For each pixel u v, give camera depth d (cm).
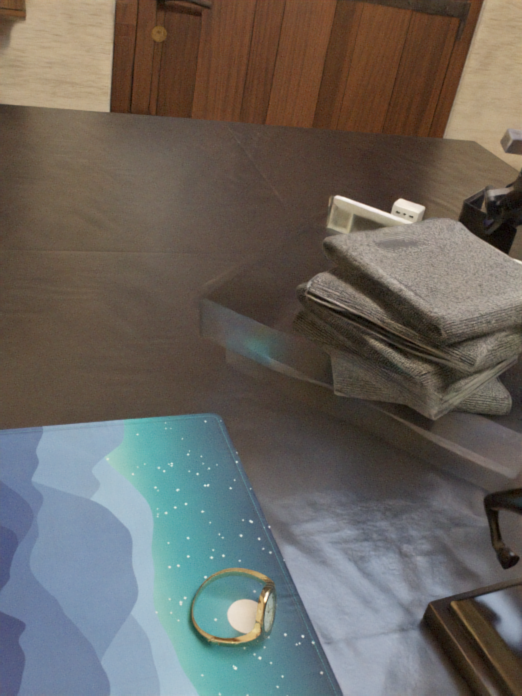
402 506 69.8
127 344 84.7
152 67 205.0
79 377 78.2
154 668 51.9
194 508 65.1
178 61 205.9
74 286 93.6
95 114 152.0
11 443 68.2
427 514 69.4
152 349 84.7
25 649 51.5
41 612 54.1
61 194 116.3
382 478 72.6
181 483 67.4
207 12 200.8
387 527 67.2
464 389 78.3
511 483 75.2
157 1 195.6
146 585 57.6
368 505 69.2
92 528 61.4
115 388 77.6
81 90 202.3
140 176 127.9
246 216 120.9
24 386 75.5
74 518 62.0
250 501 67.0
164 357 83.8
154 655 52.7
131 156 135.2
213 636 53.6
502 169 166.6
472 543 67.2
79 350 82.2
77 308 89.4
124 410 74.9
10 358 79.0
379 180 146.6
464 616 56.5
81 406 74.3
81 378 78.1
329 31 212.3
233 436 74.3
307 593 59.6
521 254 126.6
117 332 86.5
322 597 59.5
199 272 102.1
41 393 75.0
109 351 83.0
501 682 53.2
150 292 95.4
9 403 72.9
